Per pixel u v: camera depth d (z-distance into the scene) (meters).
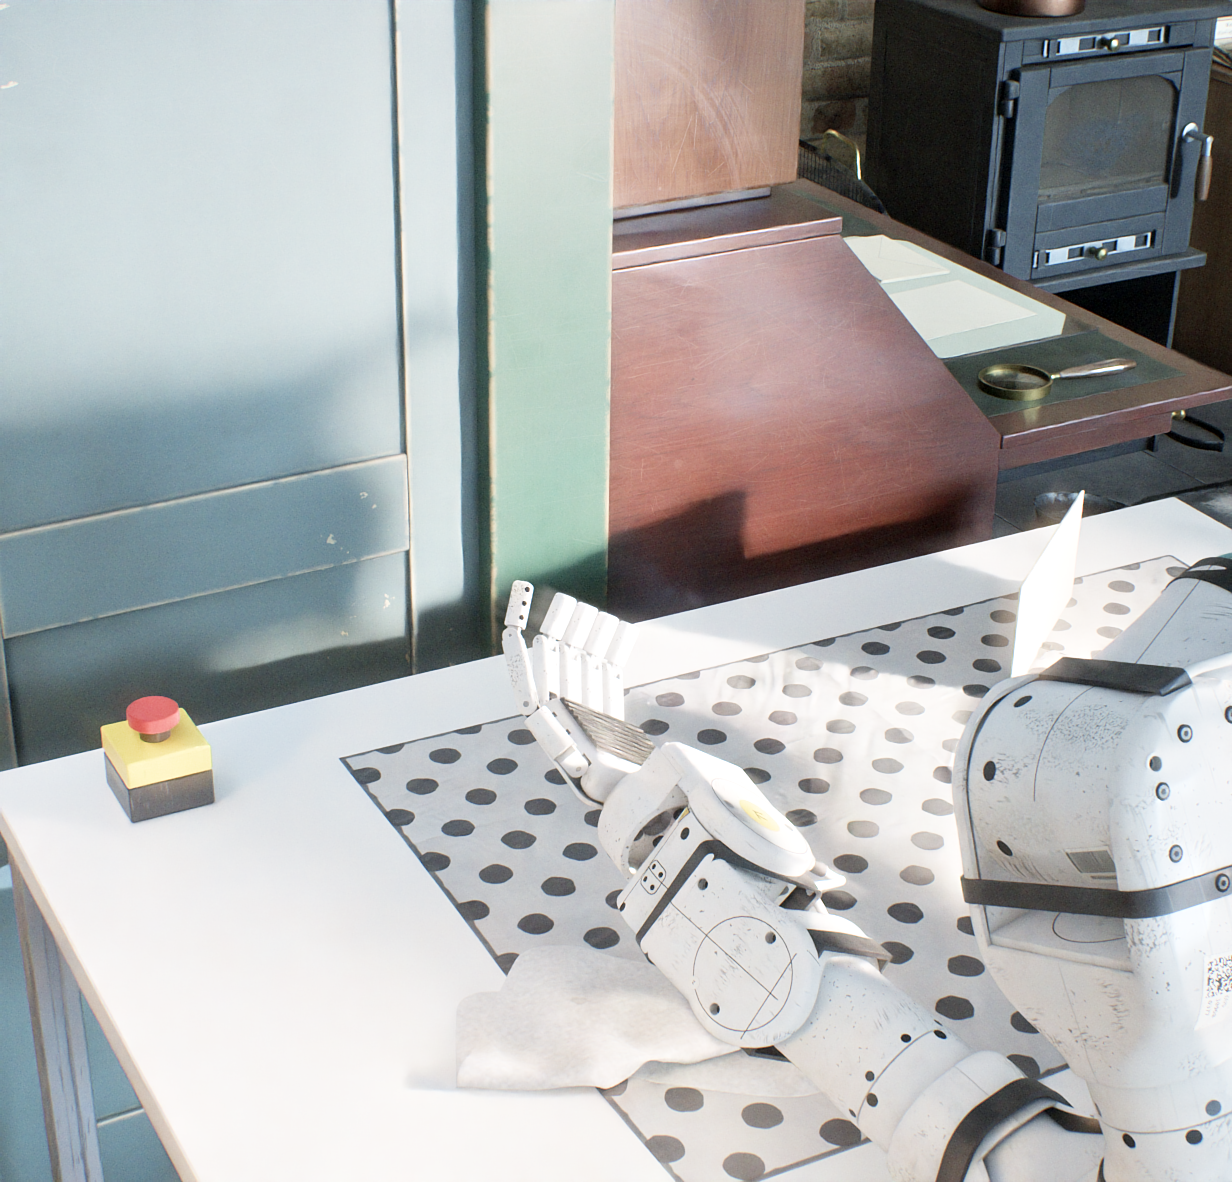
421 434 2.090
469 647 2.216
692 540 2.290
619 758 1.426
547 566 2.188
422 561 2.148
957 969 1.590
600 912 1.646
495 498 2.126
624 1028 1.503
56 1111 1.914
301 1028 1.520
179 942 1.606
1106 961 1.018
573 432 2.139
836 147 4.395
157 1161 2.284
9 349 1.866
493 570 2.159
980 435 2.428
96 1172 1.961
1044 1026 1.074
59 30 1.779
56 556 1.957
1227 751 1.005
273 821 1.751
